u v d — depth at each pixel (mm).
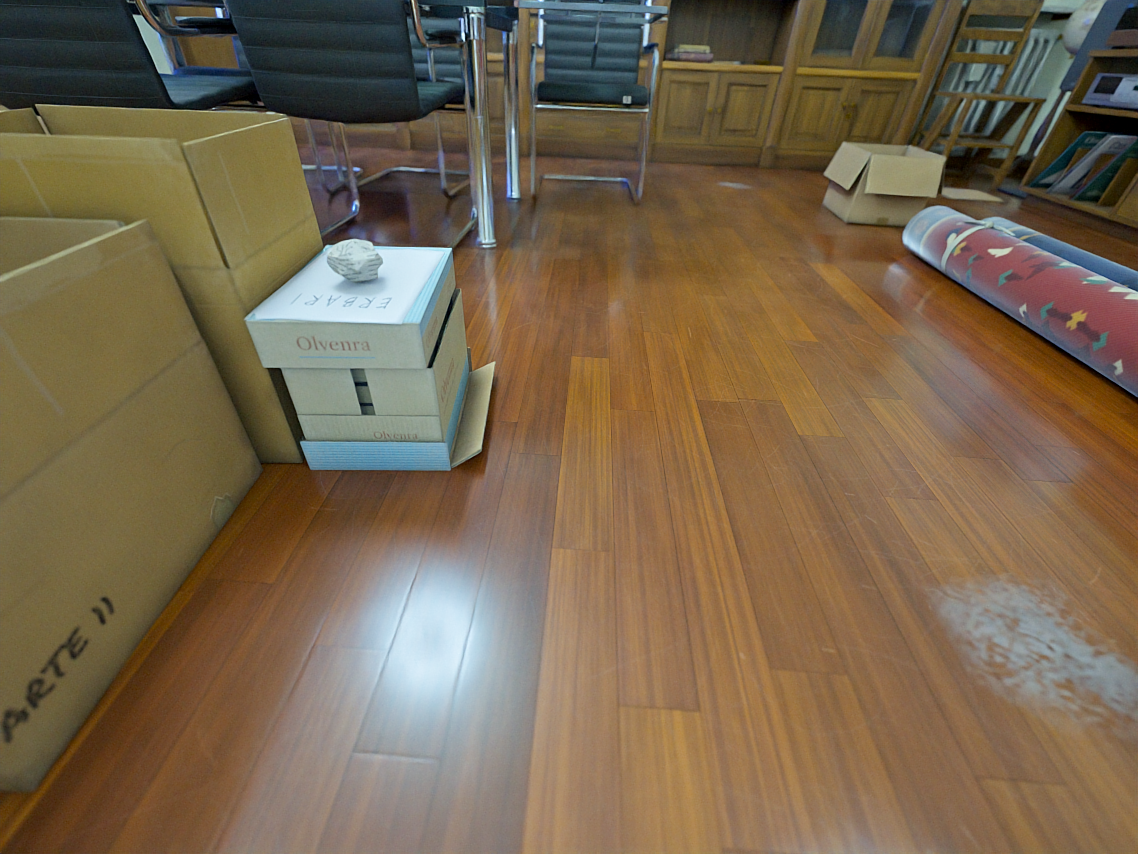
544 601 636
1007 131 2922
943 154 2891
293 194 782
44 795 457
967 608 650
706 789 479
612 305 1393
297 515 736
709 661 580
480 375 1035
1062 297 1218
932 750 513
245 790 465
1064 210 2441
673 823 457
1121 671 589
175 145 543
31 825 439
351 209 2097
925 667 584
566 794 471
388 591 640
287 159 763
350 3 1186
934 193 2044
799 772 493
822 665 581
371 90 1310
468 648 583
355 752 493
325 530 716
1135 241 2115
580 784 478
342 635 590
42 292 450
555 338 1220
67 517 483
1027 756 512
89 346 498
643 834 449
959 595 666
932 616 639
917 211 2140
